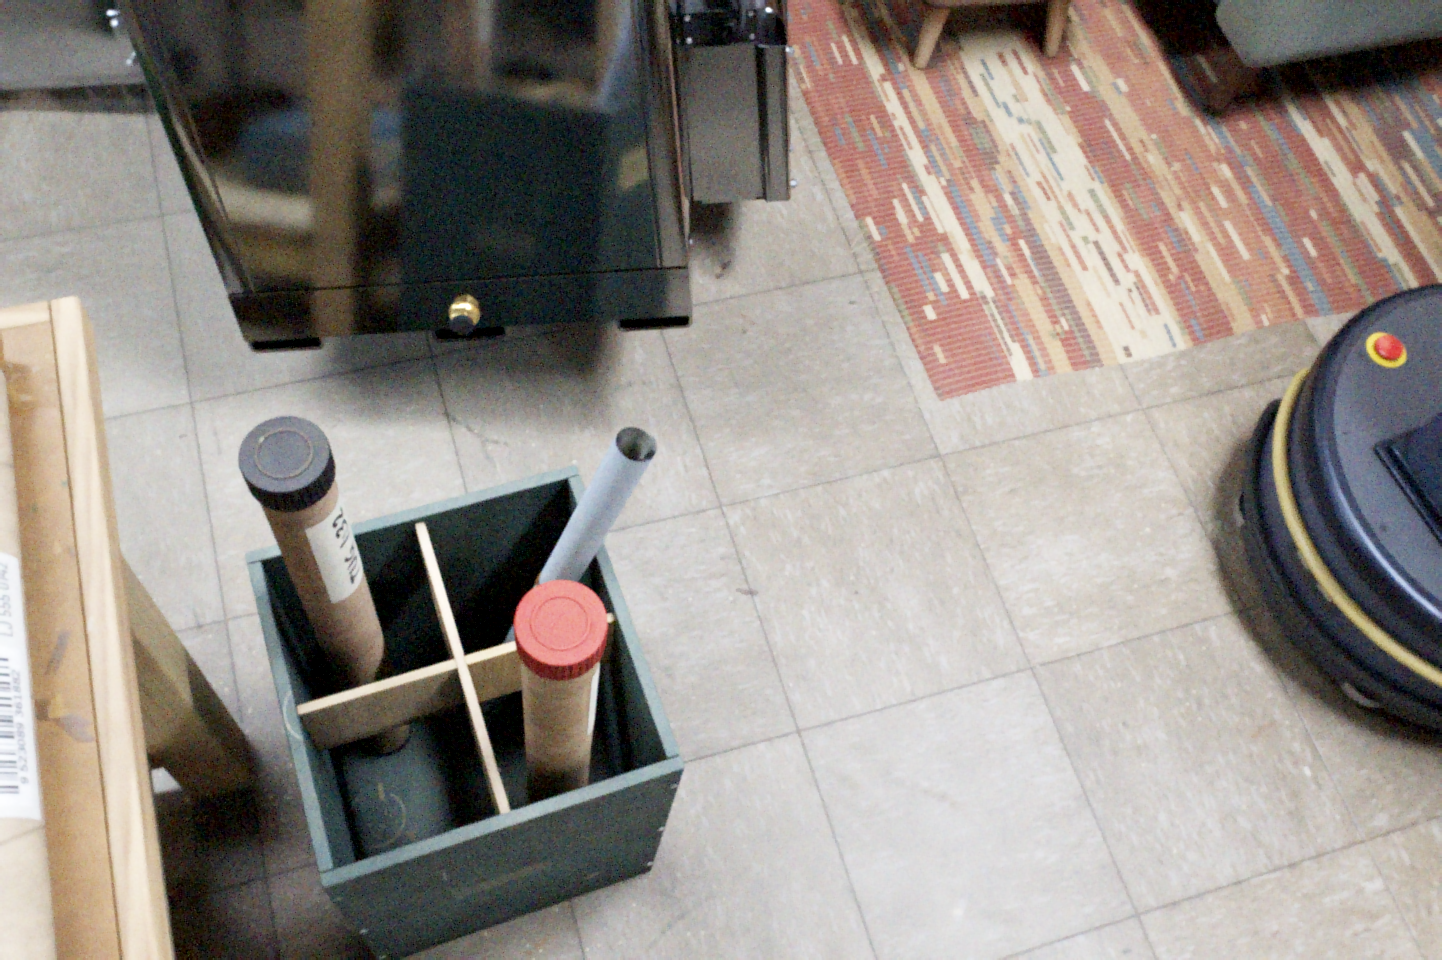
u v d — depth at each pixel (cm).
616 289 149.1
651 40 129.1
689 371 178.6
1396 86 217.6
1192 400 184.8
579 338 179.2
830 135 200.1
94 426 82.5
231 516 162.1
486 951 142.0
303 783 106.9
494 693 122.9
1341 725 164.4
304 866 144.1
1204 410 184.3
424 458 168.5
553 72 131.3
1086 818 155.6
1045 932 149.0
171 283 176.6
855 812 153.1
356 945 141.0
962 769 156.8
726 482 171.3
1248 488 167.1
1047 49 211.3
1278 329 192.2
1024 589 168.6
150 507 161.6
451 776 146.7
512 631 131.3
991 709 160.6
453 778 146.6
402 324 152.2
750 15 155.2
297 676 120.1
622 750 135.3
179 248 179.3
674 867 148.1
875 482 173.6
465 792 146.0
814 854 150.4
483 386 174.2
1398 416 154.7
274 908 141.8
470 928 139.5
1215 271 195.4
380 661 124.8
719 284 185.7
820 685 159.8
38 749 70.8
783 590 165.1
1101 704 162.4
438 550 125.9
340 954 140.4
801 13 211.4
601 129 135.7
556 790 115.3
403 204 141.6
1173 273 194.6
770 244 189.9
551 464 169.9
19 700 69.9
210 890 142.0
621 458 103.1
